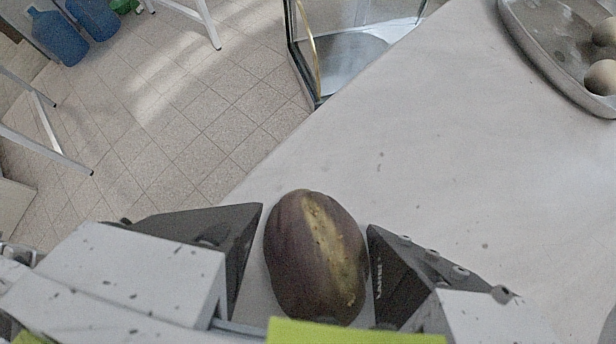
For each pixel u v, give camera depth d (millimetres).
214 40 1145
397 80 143
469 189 126
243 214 93
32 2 959
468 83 140
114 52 1337
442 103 138
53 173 1171
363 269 106
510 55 144
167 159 1107
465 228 122
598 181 118
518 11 152
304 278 101
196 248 54
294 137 139
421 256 83
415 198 127
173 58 1254
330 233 108
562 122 130
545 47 142
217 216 85
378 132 136
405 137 134
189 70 1217
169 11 1376
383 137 135
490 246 118
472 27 152
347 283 103
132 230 58
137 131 1160
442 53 146
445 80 141
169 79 1217
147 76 1242
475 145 131
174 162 1100
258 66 1181
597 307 102
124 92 1234
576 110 131
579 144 125
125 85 1247
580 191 118
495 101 136
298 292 101
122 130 1173
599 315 100
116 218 1070
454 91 139
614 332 96
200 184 1066
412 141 134
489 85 139
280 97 1128
